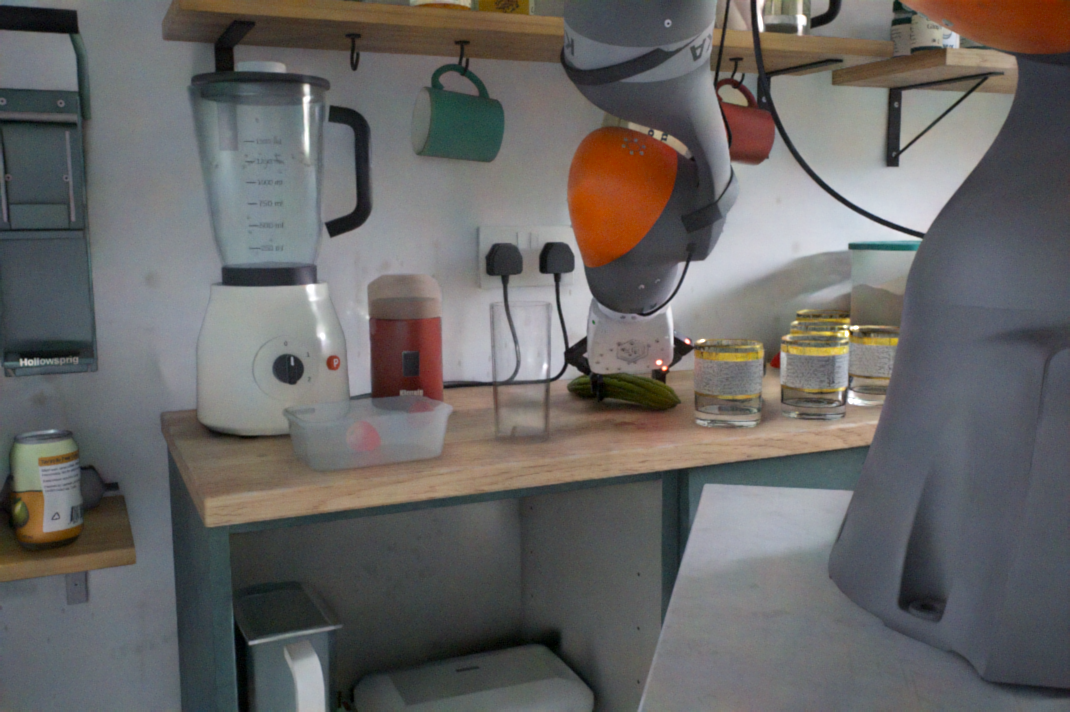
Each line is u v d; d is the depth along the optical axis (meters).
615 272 1.090
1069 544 0.433
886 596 0.520
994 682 0.456
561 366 1.526
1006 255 0.490
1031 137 0.544
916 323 0.540
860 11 1.669
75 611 1.292
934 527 0.517
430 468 0.993
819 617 0.530
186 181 1.286
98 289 1.259
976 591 0.476
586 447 1.076
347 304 1.385
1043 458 0.431
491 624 1.503
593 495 1.281
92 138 1.238
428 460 1.026
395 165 1.390
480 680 1.272
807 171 0.679
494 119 1.263
